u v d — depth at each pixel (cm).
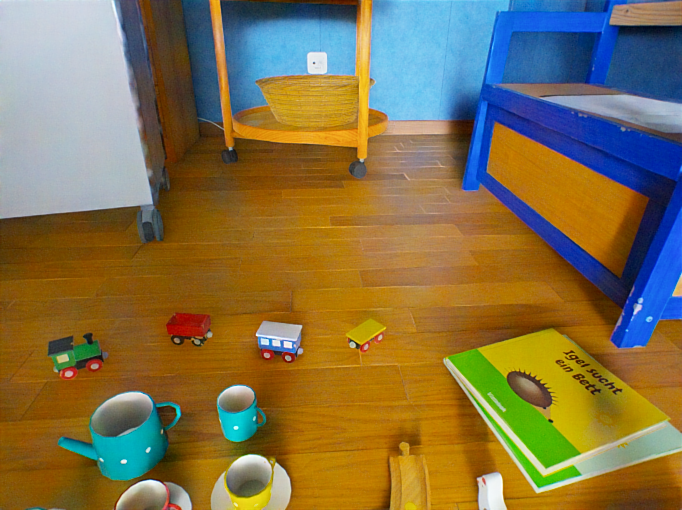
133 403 51.0
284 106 143.2
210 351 65.8
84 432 52.6
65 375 59.7
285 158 160.5
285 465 48.9
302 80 165.6
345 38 178.3
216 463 49.0
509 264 90.3
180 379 60.6
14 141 82.1
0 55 75.8
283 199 123.0
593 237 77.2
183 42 167.9
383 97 190.1
